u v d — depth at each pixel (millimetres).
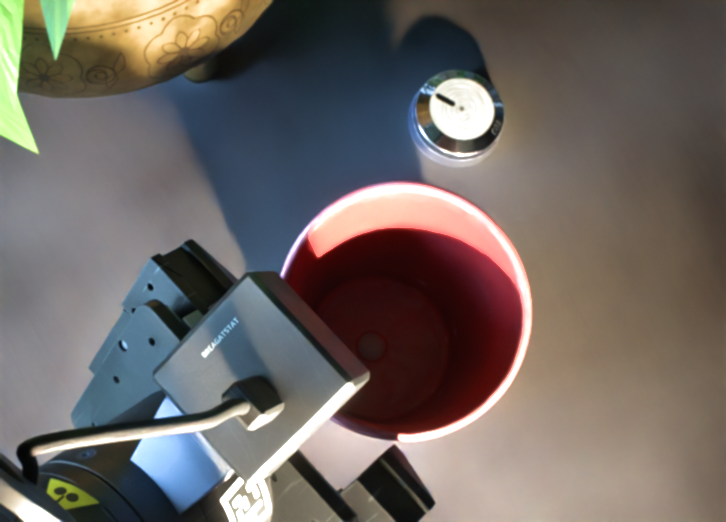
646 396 533
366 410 523
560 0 572
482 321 485
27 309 538
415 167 553
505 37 567
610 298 542
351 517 341
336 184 551
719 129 560
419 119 542
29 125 555
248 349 290
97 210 547
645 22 570
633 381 535
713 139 558
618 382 534
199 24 422
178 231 546
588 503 524
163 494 319
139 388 372
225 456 295
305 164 553
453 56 565
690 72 565
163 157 553
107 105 558
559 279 544
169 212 548
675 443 529
